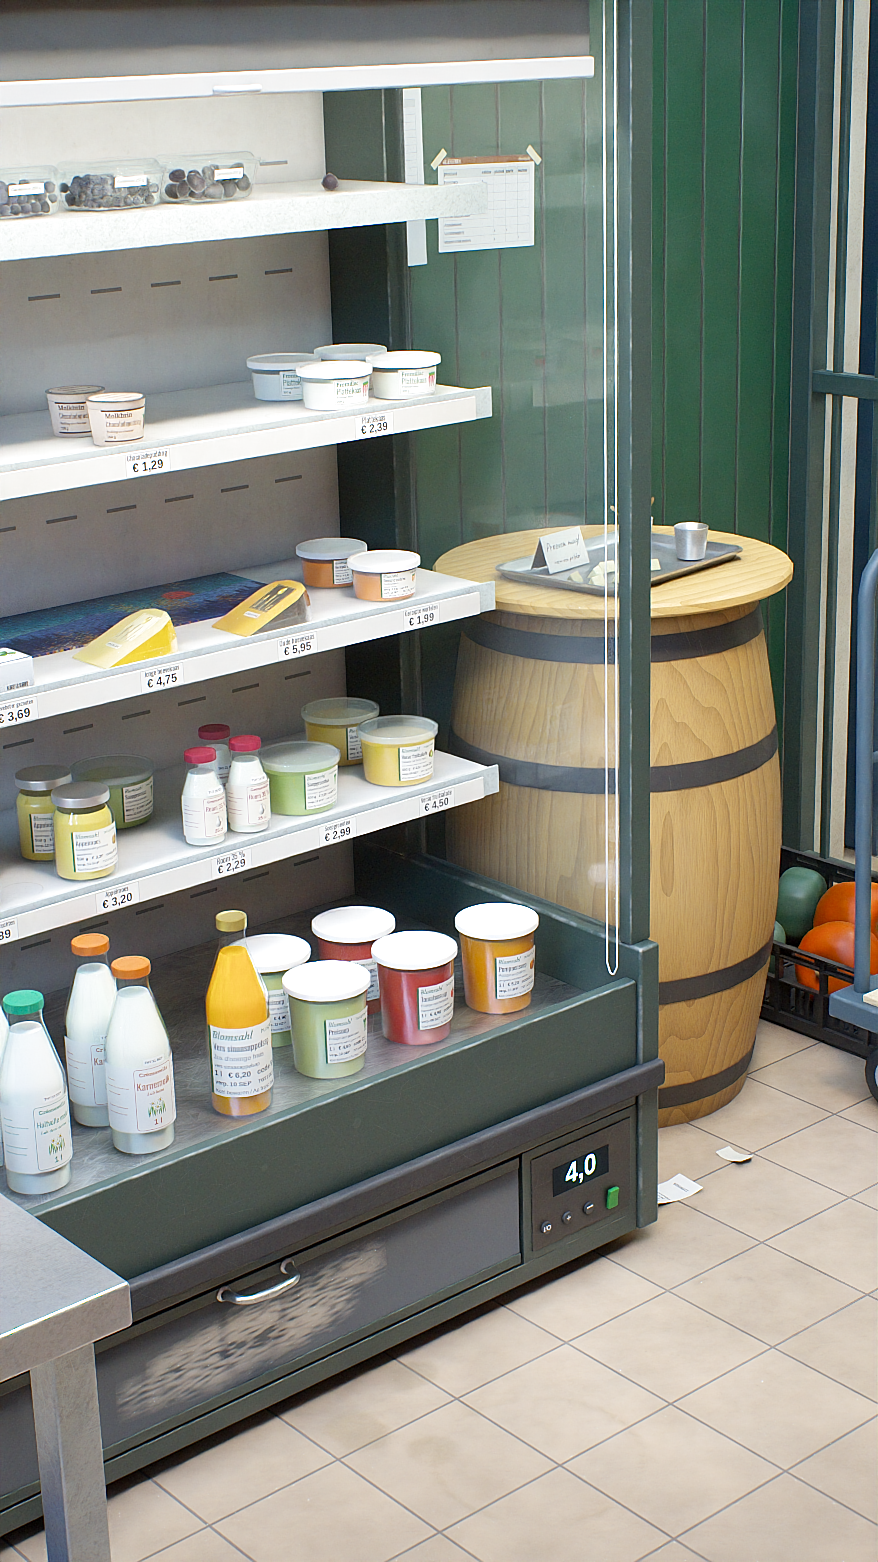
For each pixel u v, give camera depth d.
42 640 3.087
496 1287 3.236
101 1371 2.804
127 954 3.499
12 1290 1.814
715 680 3.558
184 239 2.852
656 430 4.173
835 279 4.260
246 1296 2.883
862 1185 3.579
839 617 4.638
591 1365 3.123
